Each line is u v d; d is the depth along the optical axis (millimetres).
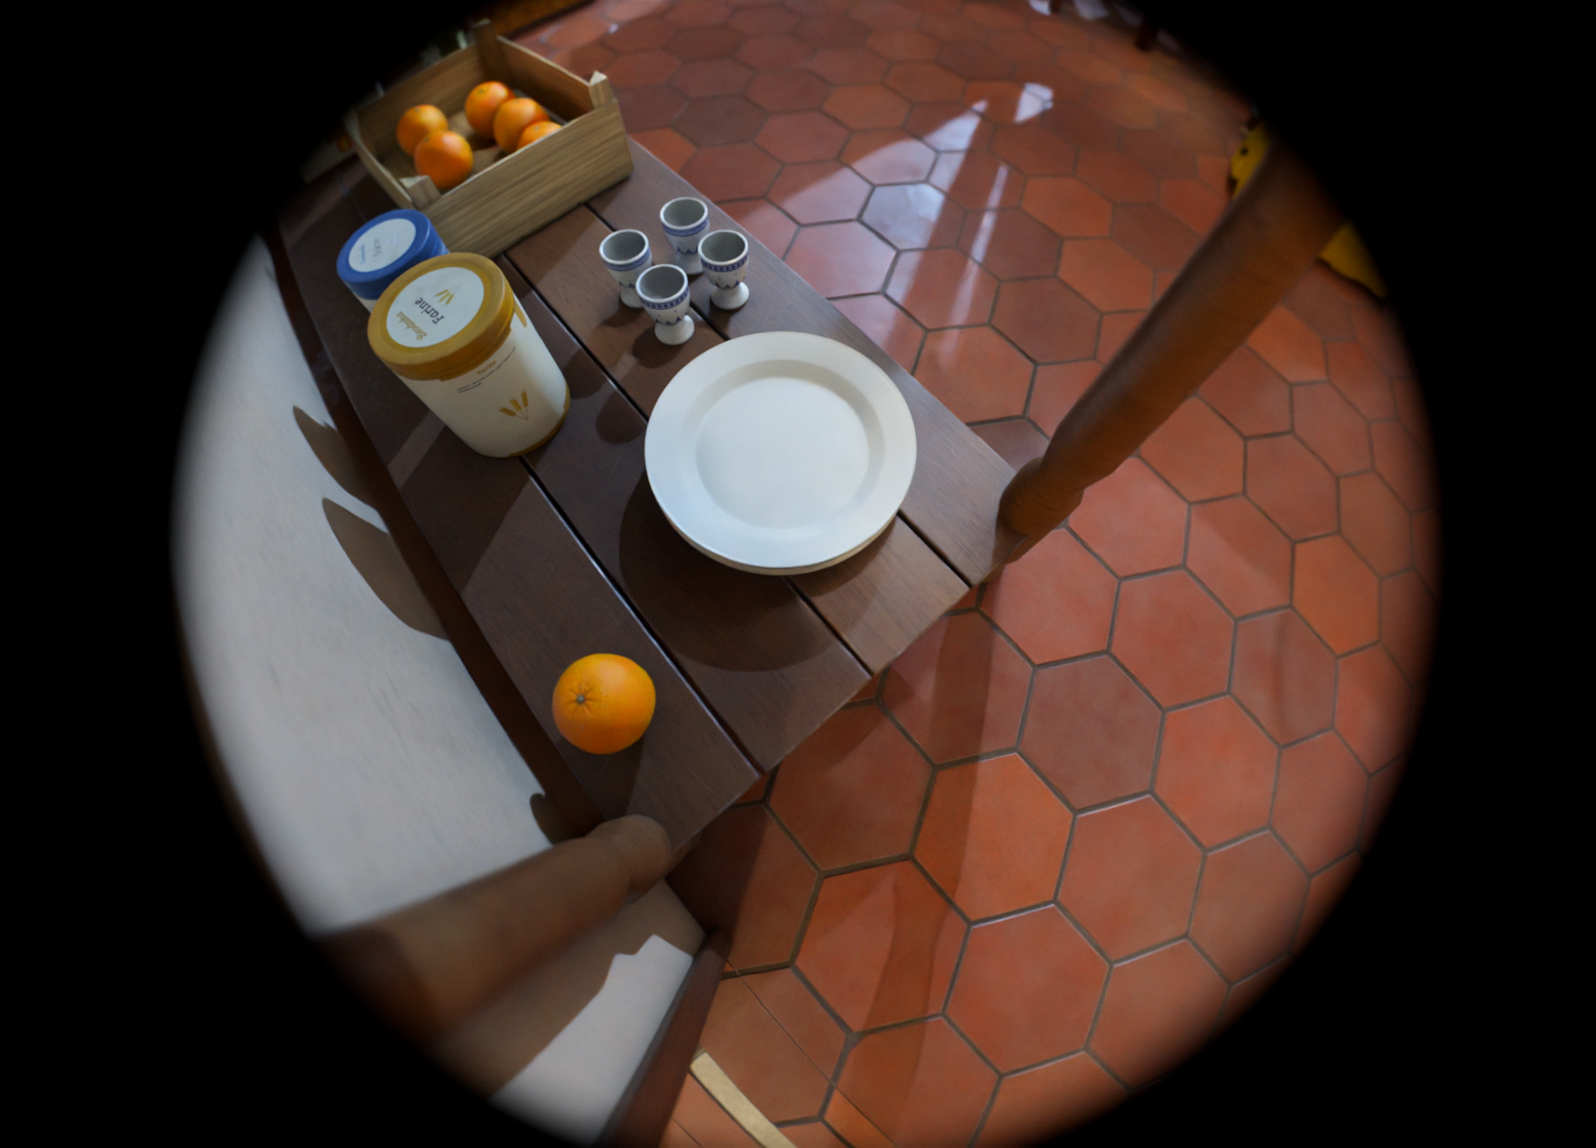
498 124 627
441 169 619
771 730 453
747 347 533
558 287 610
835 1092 477
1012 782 581
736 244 561
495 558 500
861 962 521
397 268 454
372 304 477
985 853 557
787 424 522
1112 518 687
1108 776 583
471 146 699
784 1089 478
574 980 297
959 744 595
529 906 208
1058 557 669
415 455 536
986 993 510
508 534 508
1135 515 689
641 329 589
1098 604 649
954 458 540
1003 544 510
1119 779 582
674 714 456
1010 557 570
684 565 500
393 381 567
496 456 529
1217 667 624
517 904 203
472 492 522
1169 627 640
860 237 844
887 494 483
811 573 499
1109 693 614
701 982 402
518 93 749
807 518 490
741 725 454
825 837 562
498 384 447
